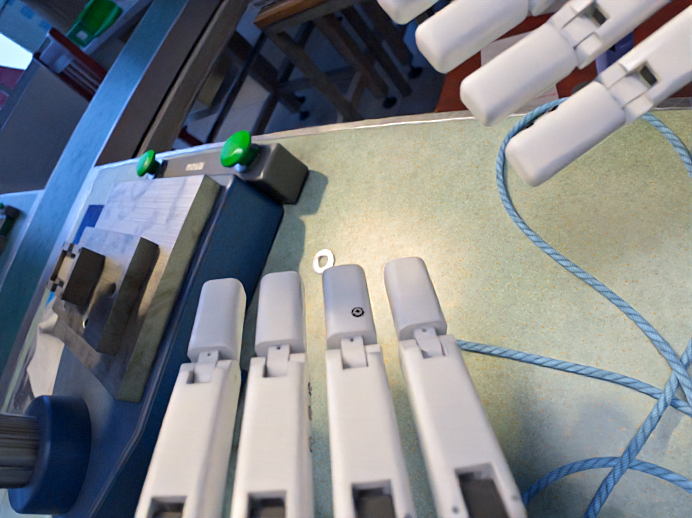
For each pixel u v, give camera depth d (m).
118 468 0.228
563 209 0.187
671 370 0.137
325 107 1.615
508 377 0.174
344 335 0.108
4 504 0.438
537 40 0.090
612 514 0.131
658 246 0.155
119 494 0.235
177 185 0.273
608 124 0.087
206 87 2.064
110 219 0.333
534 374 0.168
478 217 0.213
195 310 0.252
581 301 0.167
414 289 0.117
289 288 0.121
